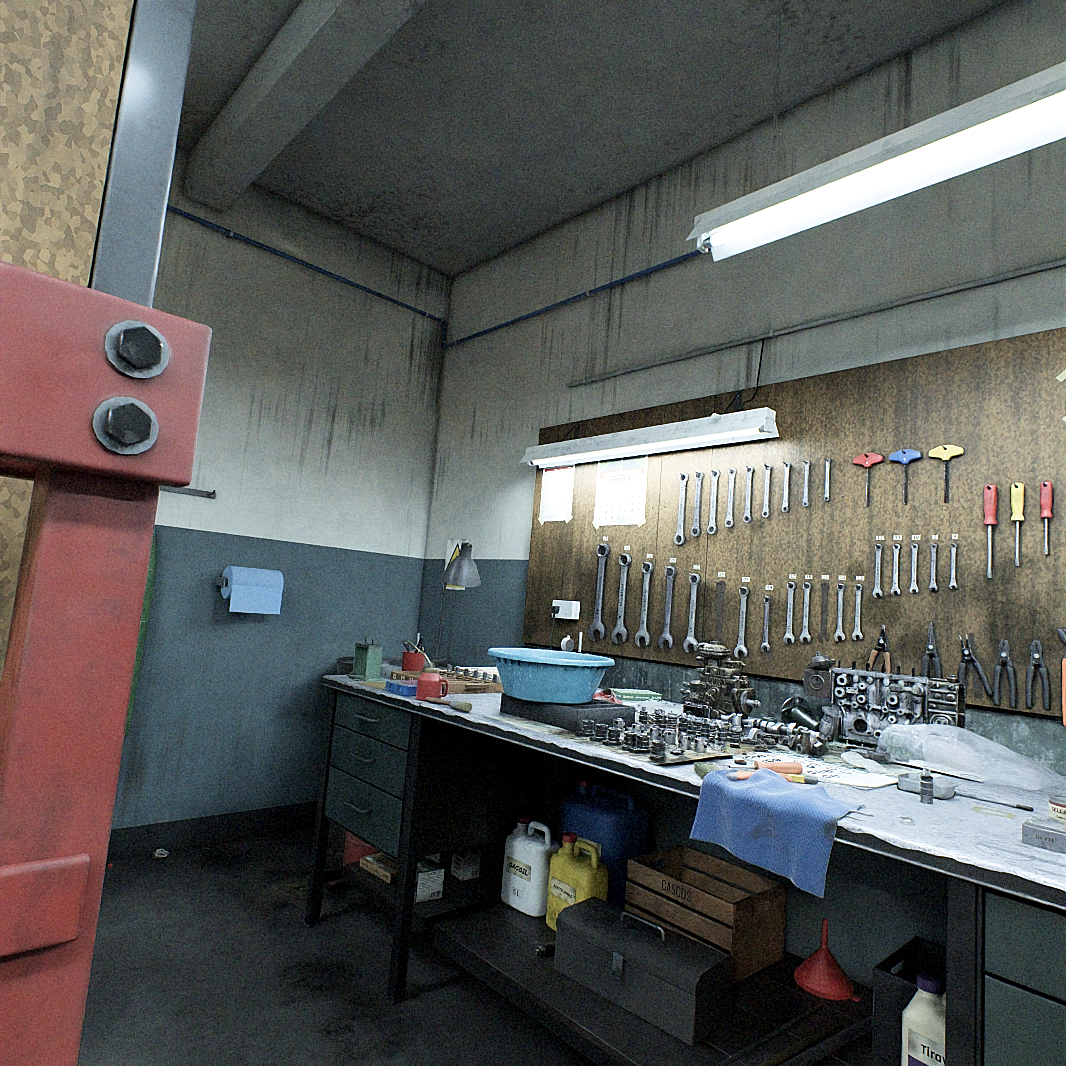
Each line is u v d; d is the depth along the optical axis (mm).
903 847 1108
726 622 2516
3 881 319
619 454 2941
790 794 1276
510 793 2470
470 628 3655
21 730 333
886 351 2261
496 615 3515
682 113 2718
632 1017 1761
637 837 2455
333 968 2242
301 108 2548
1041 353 1916
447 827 2280
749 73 2494
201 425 3233
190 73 2720
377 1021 1983
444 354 4199
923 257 2215
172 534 3135
